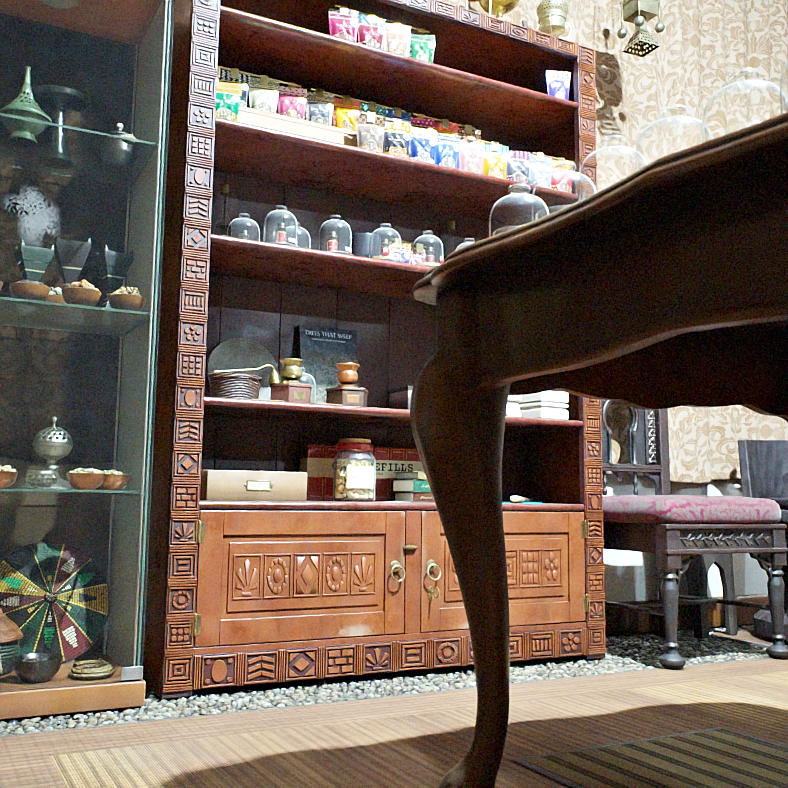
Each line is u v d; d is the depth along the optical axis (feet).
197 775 4.537
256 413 7.335
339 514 7.068
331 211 8.462
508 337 3.886
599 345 3.368
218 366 7.713
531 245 3.459
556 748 5.118
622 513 8.155
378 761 4.820
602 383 4.786
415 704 6.144
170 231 7.063
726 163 2.586
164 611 6.387
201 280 6.731
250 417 7.734
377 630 7.112
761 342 5.396
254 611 6.680
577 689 6.699
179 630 6.373
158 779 4.465
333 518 7.040
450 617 7.435
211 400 6.681
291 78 8.187
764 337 5.344
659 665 7.870
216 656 6.476
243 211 8.046
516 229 3.584
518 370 3.795
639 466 9.381
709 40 11.095
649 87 10.430
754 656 8.428
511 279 3.901
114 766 4.665
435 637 7.347
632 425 9.439
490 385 3.995
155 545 6.756
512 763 4.819
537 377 4.580
